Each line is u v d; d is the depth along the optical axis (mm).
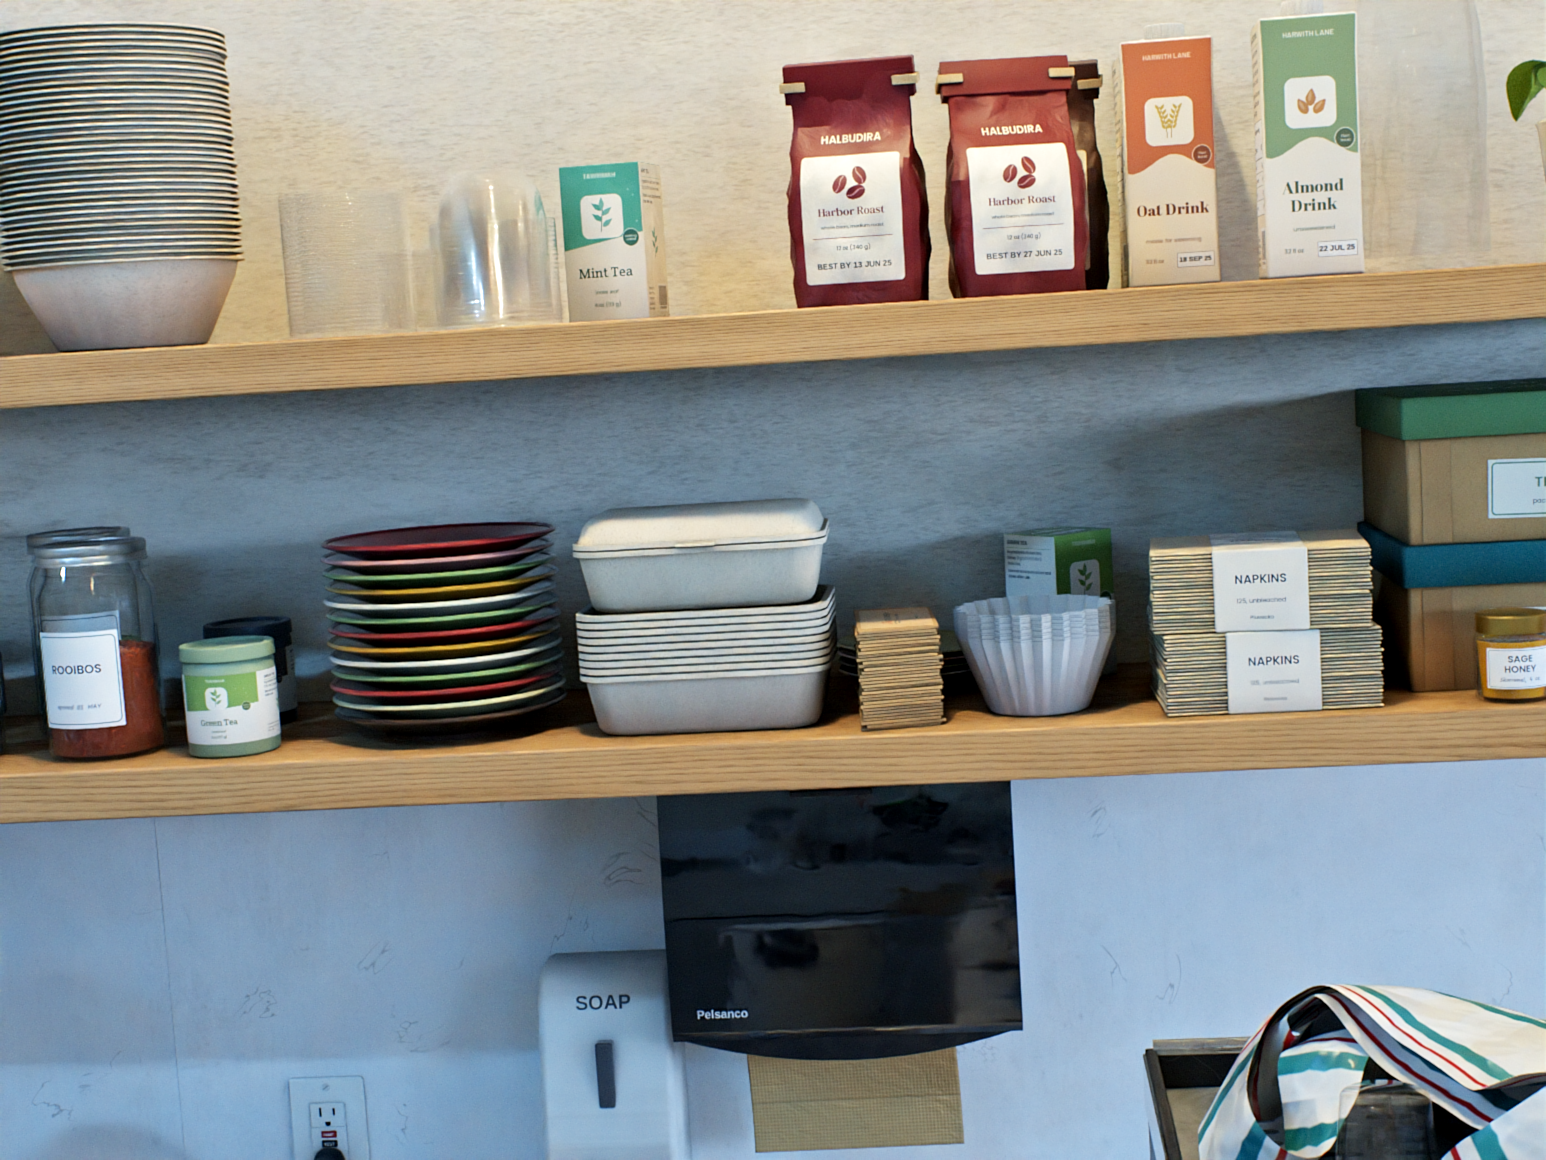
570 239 1864
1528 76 1770
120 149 1800
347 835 2099
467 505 2067
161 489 2088
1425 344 1981
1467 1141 933
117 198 1803
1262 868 2033
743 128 2008
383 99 2031
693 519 1785
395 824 2094
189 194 1827
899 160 1740
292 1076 2130
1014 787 2043
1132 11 1969
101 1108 2149
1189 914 2043
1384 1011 1050
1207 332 1700
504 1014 2106
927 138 1996
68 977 2137
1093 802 2039
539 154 2025
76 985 2137
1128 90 1803
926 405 2022
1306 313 1693
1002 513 2028
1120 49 1800
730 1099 2098
